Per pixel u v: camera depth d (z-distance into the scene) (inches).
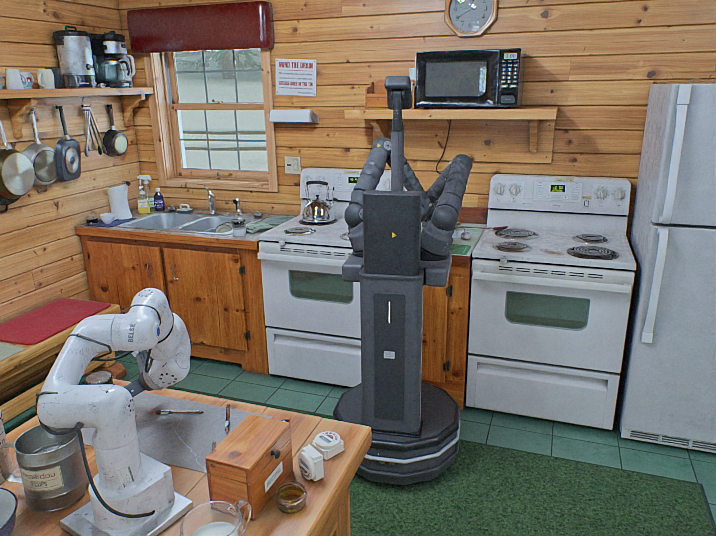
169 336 53.35
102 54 144.38
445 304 118.56
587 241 124.88
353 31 136.54
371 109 126.87
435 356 122.88
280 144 151.60
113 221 152.05
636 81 120.04
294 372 138.16
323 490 48.90
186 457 53.48
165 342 53.31
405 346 94.31
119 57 153.09
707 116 91.59
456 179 100.43
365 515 95.15
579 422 117.59
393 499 98.70
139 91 153.48
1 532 41.19
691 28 114.15
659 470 105.19
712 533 90.12
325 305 129.49
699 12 112.96
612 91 122.07
